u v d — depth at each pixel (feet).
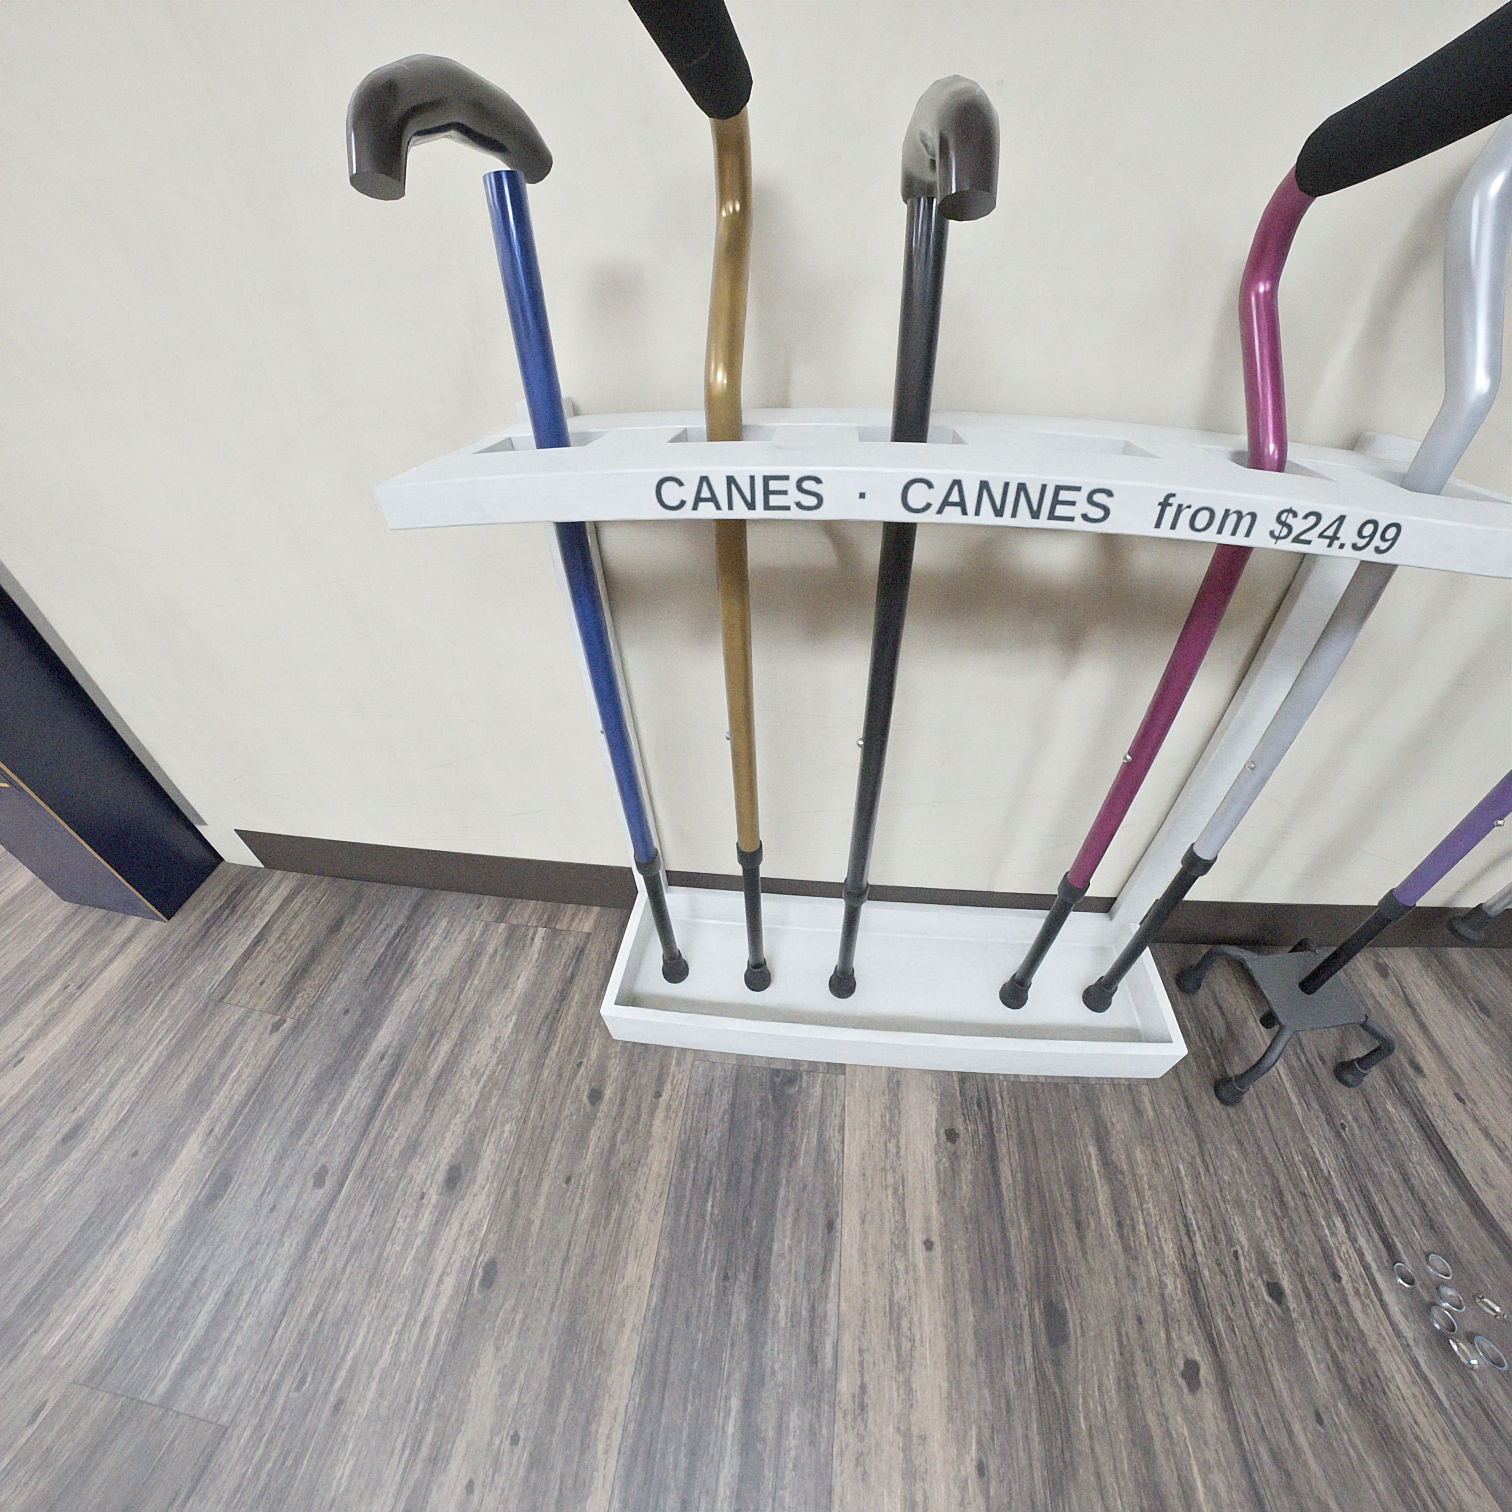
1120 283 1.068
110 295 1.218
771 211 1.070
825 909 2.527
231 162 1.034
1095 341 1.150
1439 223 0.897
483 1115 2.063
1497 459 1.128
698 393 1.329
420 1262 1.680
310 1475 1.257
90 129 1.013
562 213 1.096
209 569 1.773
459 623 1.833
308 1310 1.545
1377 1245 1.554
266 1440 1.302
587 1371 1.478
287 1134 1.968
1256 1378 1.354
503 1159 1.945
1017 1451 1.299
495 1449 1.323
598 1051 2.261
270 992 2.436
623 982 2.288
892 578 1.207
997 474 0.807
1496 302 0.779
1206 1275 1.567
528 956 2.601
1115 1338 1.475
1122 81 0.849
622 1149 1.979
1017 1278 1.628
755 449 0.939
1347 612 1.117
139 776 2.578
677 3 0.540
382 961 2.577
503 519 0.932
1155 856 2.088
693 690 1.913
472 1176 1.897
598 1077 2.181
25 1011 2.289
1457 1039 2.034
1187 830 1.984
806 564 1.589
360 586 1.773
